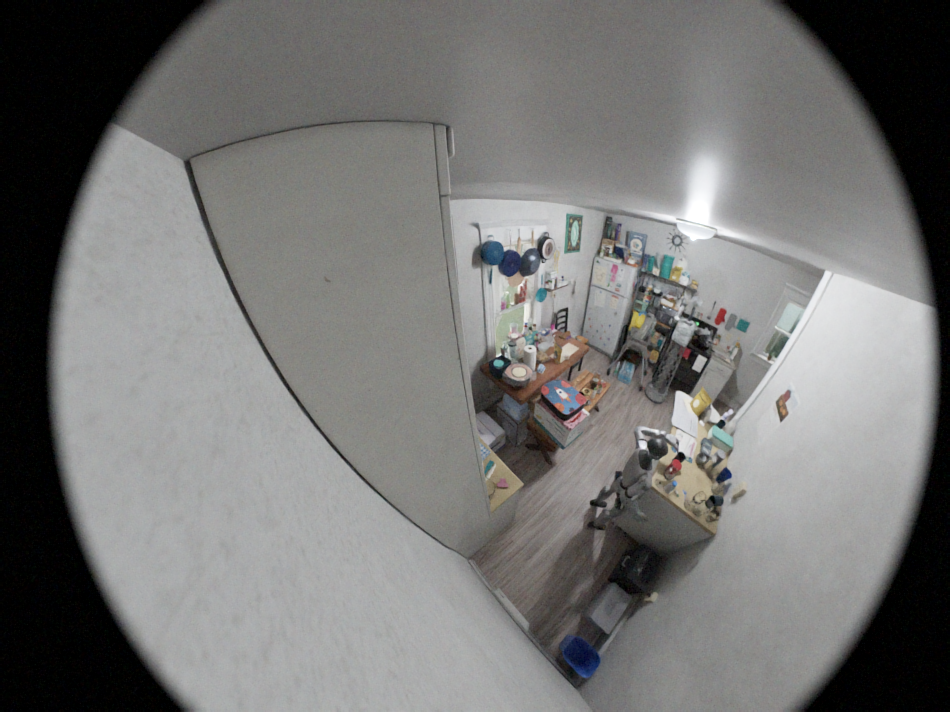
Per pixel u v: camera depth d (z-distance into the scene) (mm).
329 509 197
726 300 2175
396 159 200
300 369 235
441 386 440
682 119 115
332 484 244
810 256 379
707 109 84
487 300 2191
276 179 124
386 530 347
